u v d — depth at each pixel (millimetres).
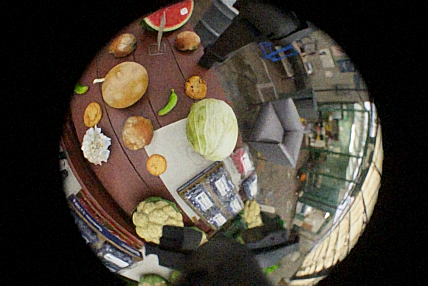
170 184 339
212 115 258
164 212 236
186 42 230
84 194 120
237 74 1407
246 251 54
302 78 2394
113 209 203
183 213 378
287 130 1439
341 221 2250
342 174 3203
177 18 161
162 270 288
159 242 80
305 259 4622
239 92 1477
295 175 3473
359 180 1457
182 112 328
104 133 194
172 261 67
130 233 204
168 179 334
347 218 1763
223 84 1309
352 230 1198
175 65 275
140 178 280
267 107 1252
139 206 224
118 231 176
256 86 1670
